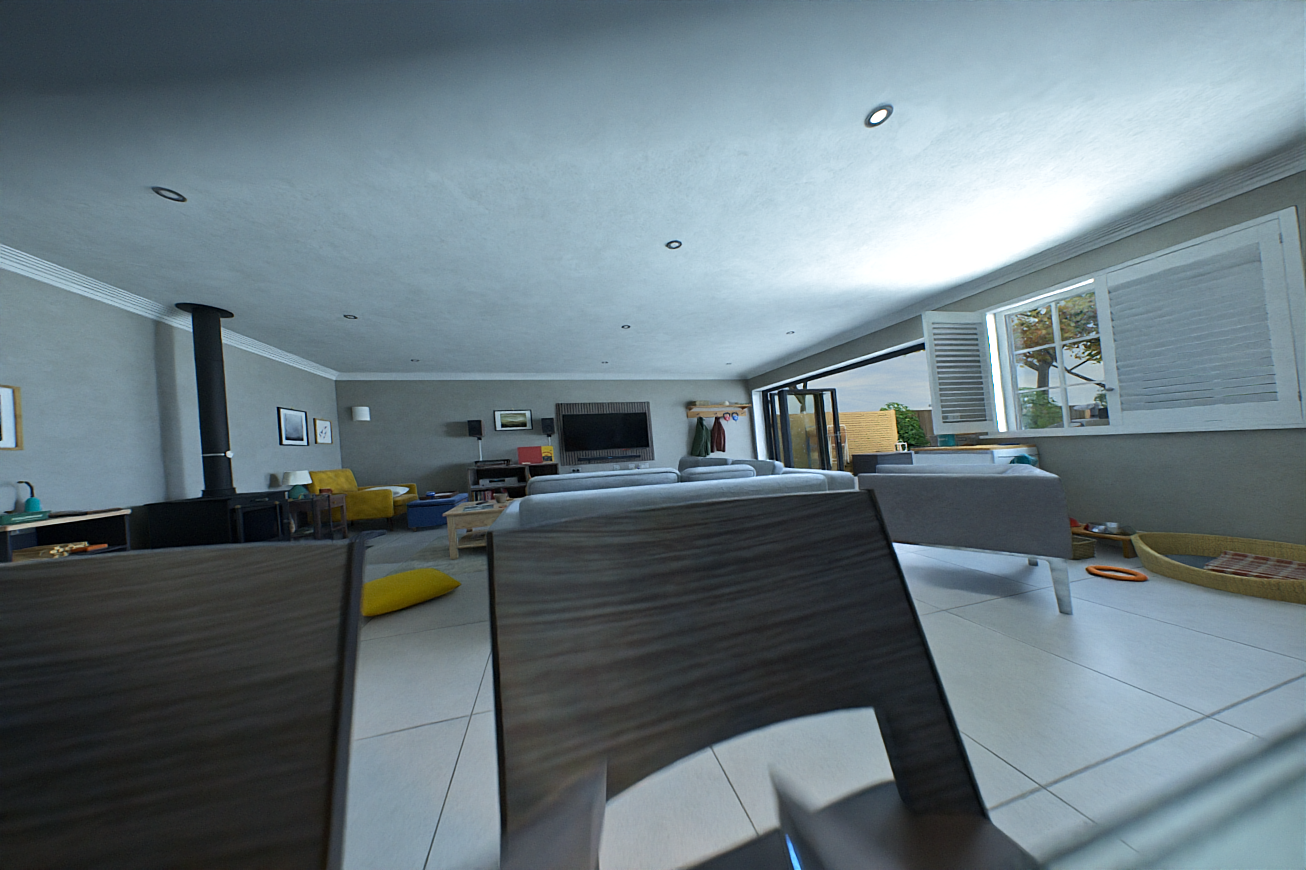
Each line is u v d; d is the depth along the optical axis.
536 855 0.053
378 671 1.231
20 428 1.720
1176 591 1.504
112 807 0.259
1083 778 0.729
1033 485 1.398
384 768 0.841
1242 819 0.173
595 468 5.120
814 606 0.408
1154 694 0.944
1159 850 0.158
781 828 0.070
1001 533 1.462
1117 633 1.226
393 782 0.803
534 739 0.281
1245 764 0.182
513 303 2.578
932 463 2.676
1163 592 1.501
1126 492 2.058
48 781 0.259
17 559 1.560
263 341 3.083
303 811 0.253
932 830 0.341
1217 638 1.169
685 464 3.373
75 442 1.931
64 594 0.292
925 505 1.621
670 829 0.674
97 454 2.020
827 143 1.324
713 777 0.774
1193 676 1.002
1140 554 1.746
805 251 2.076
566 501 1.456
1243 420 1.693
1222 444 1.751
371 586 1.769
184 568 0.307
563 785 0.282
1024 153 1.422
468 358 3.950
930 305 2.978
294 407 3.626
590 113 1.157
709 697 0.357
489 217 1.635
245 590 0.302
